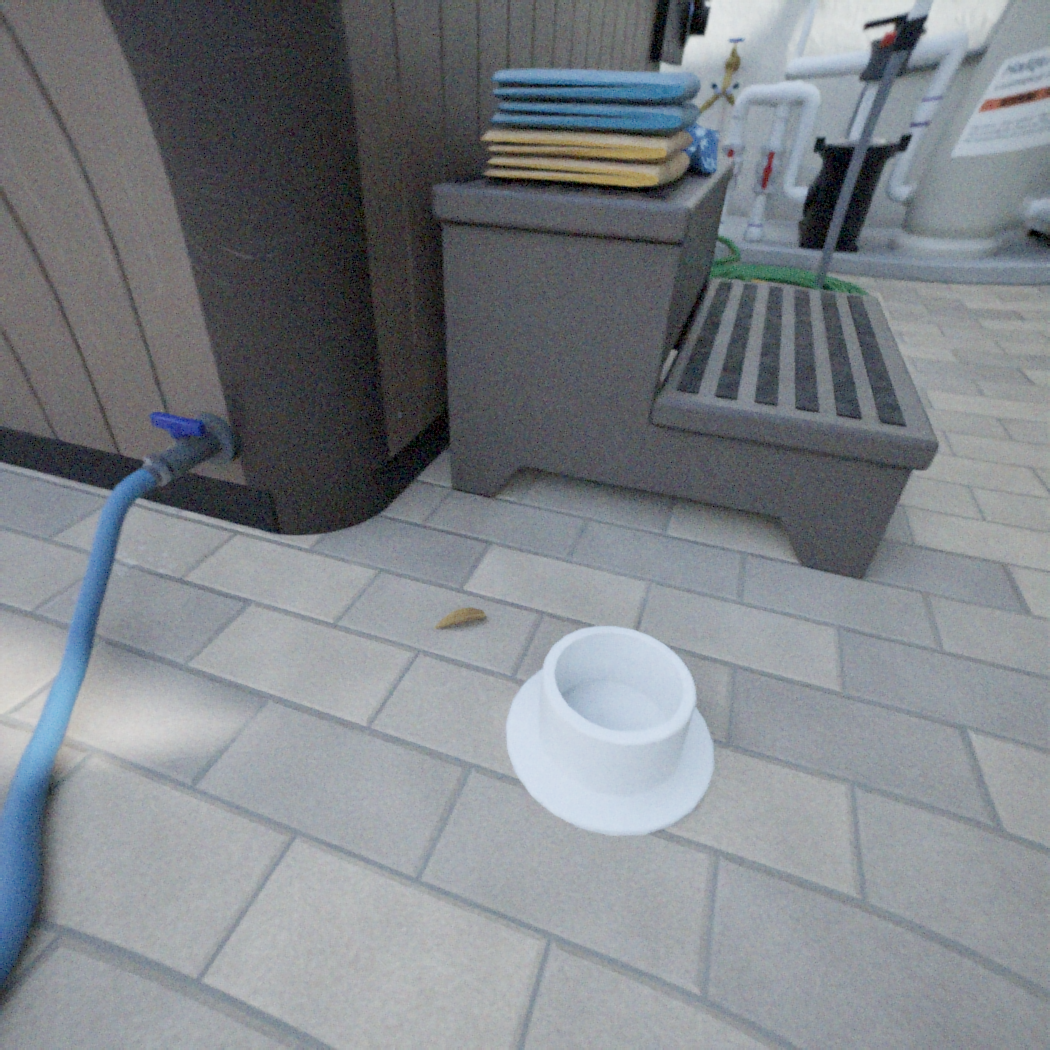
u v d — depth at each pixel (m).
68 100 0.549
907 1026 0.397
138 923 0.422
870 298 1.061
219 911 0.427
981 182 1.918
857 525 0.707
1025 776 0.536
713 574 0.741
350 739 0.541
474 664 0.613
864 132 1.618
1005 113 1.853
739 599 0.706
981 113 1.880
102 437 0.782
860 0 2.236
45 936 0.421
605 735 0.463
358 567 0.732
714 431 0.689
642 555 0.767
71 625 0.570
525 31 0.900
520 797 0.501
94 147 0.563
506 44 0.851
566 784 0.504
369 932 0.419
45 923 0.427
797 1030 0.388
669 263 0.626
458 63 0.742
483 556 0.756
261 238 0.577
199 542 0.763
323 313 0.637
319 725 0.551
